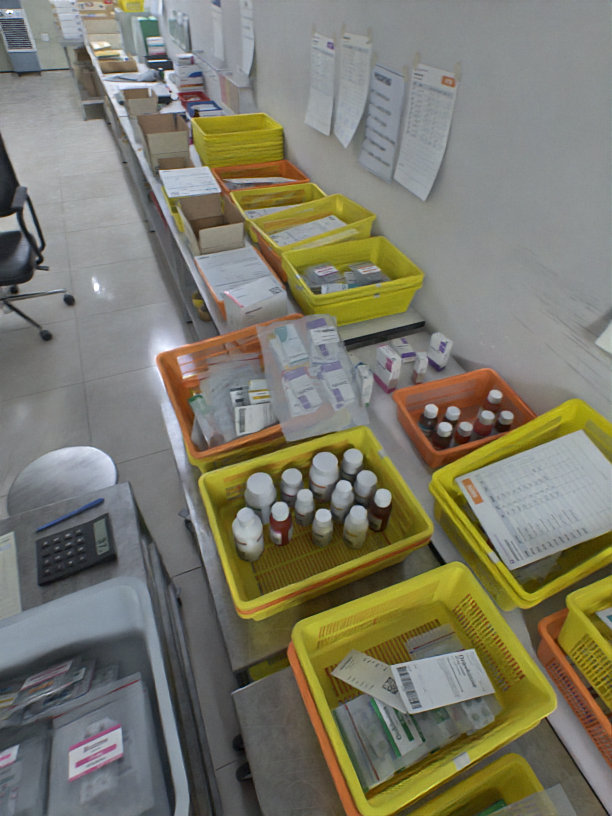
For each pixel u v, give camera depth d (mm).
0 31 6602
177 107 3294
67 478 1413
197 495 1079
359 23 1460
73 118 5593
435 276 1442
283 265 1556
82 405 2263
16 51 6800
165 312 2828
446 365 1433
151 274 3133
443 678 648
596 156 880
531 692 660
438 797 605
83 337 2635
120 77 3810
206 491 918
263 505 933
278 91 2187
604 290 937
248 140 2195
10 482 1941
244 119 2385
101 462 1458
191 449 984
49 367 2450
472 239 1248
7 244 2472
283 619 890
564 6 862
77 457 1469
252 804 1247
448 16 1122
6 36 6692
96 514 1037
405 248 1554
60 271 3128
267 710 751
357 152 1676
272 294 1320
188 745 959
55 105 5969
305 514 947
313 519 987
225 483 981
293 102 2066
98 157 4680
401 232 1551
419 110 1305
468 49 1093
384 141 1497
